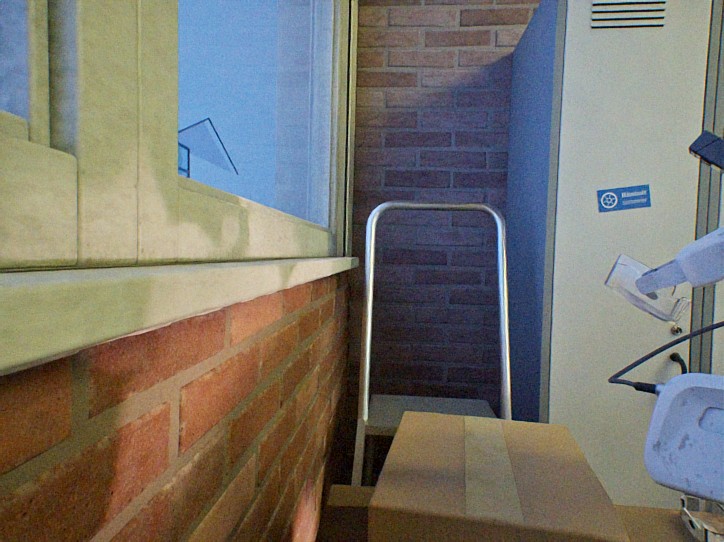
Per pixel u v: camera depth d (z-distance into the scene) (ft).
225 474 1.605
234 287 1.232
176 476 1.239
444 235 5.330
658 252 3.751
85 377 0.871
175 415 1.226
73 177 0.961
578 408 3.831
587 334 3.807
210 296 1.078
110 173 1.076
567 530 1.393
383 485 1.609
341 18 4.769
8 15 0.924
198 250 1.550
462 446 1.954
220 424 1.541
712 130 3.697
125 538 1.006
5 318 0.526
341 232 4.915
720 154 1.721
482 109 5.270
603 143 3.753
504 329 3.917
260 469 1.993
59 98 0.978
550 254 3.807
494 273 5.308
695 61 3.689
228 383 1.572
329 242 4.401
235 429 1.669
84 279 0.661
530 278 4.192
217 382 1.475
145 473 1.082
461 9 5.250
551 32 3.856
